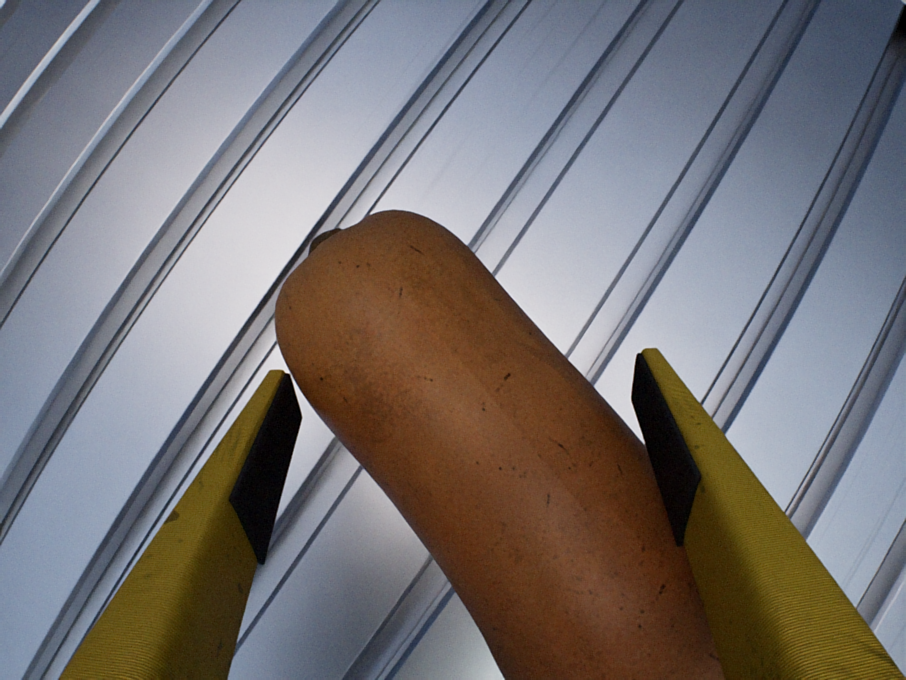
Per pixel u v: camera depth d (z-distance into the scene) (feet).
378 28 0.542
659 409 0.332
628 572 0.318
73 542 0.487
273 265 0.515
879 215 0.519
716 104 0.532
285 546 0.525
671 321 0.508
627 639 0.304
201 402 0.512
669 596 0.311
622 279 0.552
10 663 0.472
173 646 0.217
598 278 0.513
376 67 0.537
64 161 0.529
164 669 0.207
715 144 0.568
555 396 0.358
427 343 0.350
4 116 0.539
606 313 0.549
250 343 0.538
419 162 0.526
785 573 0.216
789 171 0.524
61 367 0.505
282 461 0.360
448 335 0.354
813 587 0.207
